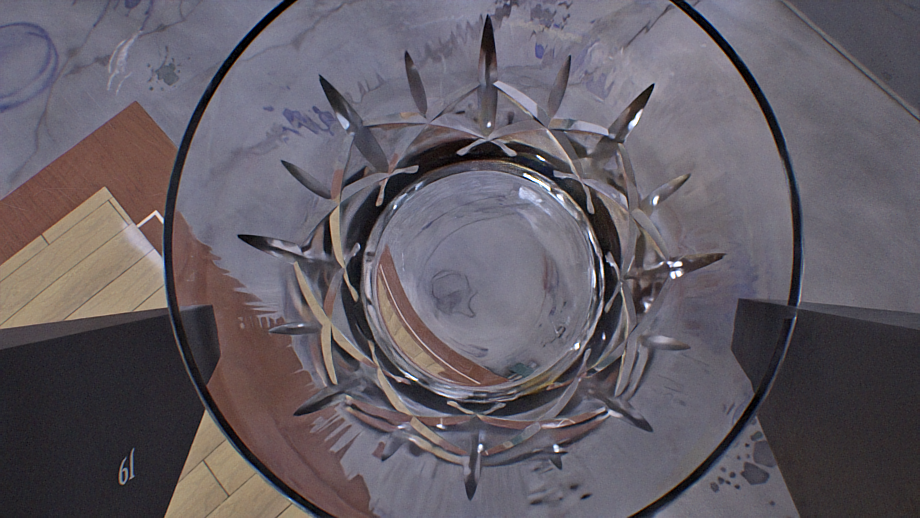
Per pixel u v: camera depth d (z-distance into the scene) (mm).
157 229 524
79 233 528
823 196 1398
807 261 1349
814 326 81
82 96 1671
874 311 81
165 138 556
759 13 1582
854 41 1461
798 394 86
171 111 1630
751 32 1564
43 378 63
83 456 69
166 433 88
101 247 522
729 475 1215
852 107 1468
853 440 73
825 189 1403
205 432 460
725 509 1195
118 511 76
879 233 1358
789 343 88
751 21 1576
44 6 1796
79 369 69
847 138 1442
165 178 541
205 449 456
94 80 1687
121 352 77
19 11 1798
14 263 523
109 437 74
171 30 1725
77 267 517
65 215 537
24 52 1742
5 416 58
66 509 66
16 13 1796
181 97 1643
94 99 1665
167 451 88
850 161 1422
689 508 1201
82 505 69
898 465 66
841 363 76
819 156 1432
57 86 1690
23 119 1661
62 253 523
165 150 551
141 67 1689
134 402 80
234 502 441
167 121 1620
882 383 68
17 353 59
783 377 90
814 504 82
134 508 80
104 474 73
